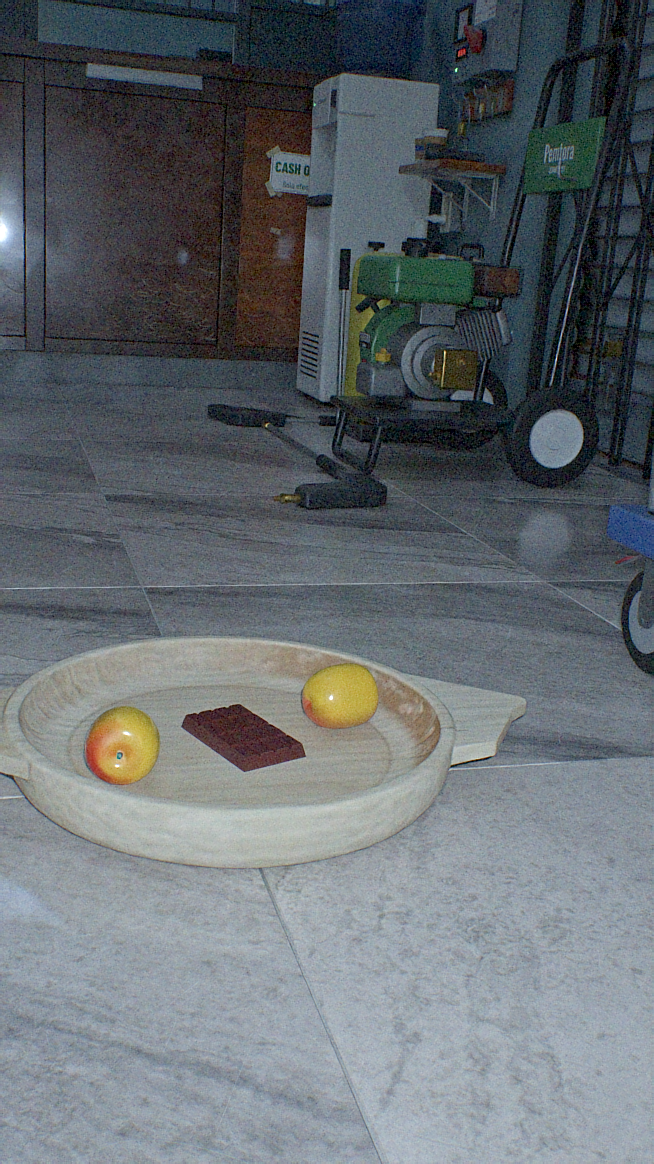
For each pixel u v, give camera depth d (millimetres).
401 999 711
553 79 2599
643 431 2814
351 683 1028
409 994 716
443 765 925
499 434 3158
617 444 2932
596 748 1110
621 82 2283
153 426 2910
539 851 905
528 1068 657
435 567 1737
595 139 2331
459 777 1026
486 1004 712
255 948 753
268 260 3711
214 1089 624
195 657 1163
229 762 969
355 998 709
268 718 1067
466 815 956
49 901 790
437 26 3559
